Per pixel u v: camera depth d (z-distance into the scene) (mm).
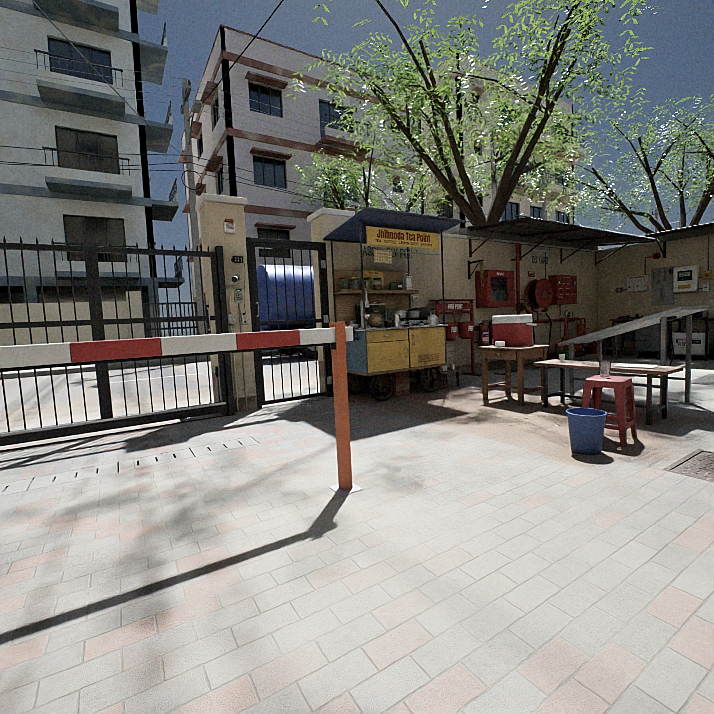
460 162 7198
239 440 3280
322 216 4886
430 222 4632
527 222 5444
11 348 1416
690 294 7099
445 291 6114
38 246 3317
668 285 7364
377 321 4603
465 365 6424
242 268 4353
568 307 7926
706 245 6838
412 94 7168
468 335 5979
